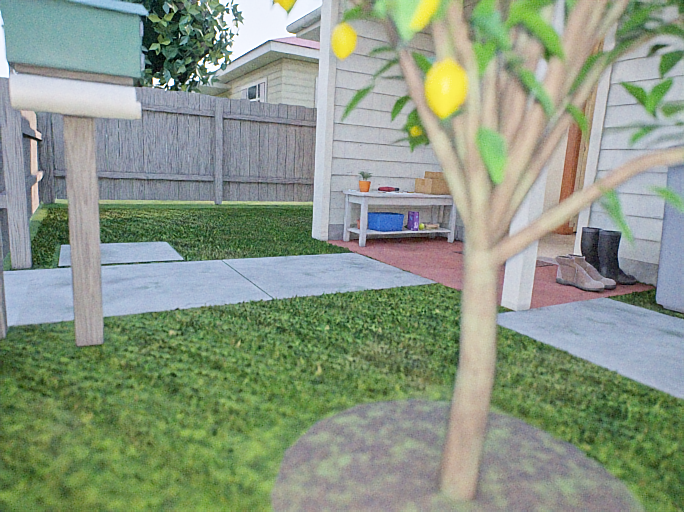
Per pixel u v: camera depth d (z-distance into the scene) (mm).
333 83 3997
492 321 913
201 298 2294
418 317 2162
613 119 3295
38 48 1370
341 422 1245
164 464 1051
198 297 2308
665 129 3014
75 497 936
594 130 3391
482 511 944
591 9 674
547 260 3821
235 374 1503
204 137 6962
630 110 3197
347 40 966
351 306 2310
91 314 1646
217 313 2097
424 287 2741
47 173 5961
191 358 1608
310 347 1766
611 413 1376
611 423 1318
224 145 7129
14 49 1343
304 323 1993
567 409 1399
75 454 1063
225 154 7161
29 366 1488
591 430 1274
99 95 1444
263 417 1258
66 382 1390
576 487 1034
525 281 2362
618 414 1377
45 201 6006
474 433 946
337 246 3904
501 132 868
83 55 1428
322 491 978
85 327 1644
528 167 901
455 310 2331
